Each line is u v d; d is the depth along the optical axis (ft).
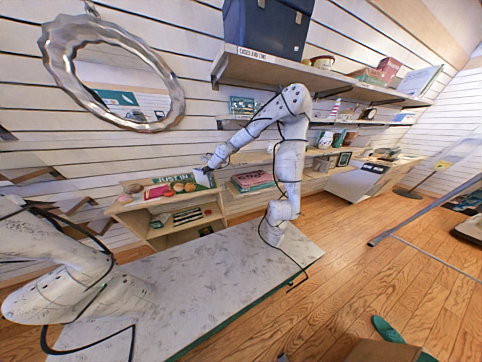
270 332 2.307
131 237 3.591
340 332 2.316
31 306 0.578
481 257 3.681
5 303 0.567
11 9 1.207
